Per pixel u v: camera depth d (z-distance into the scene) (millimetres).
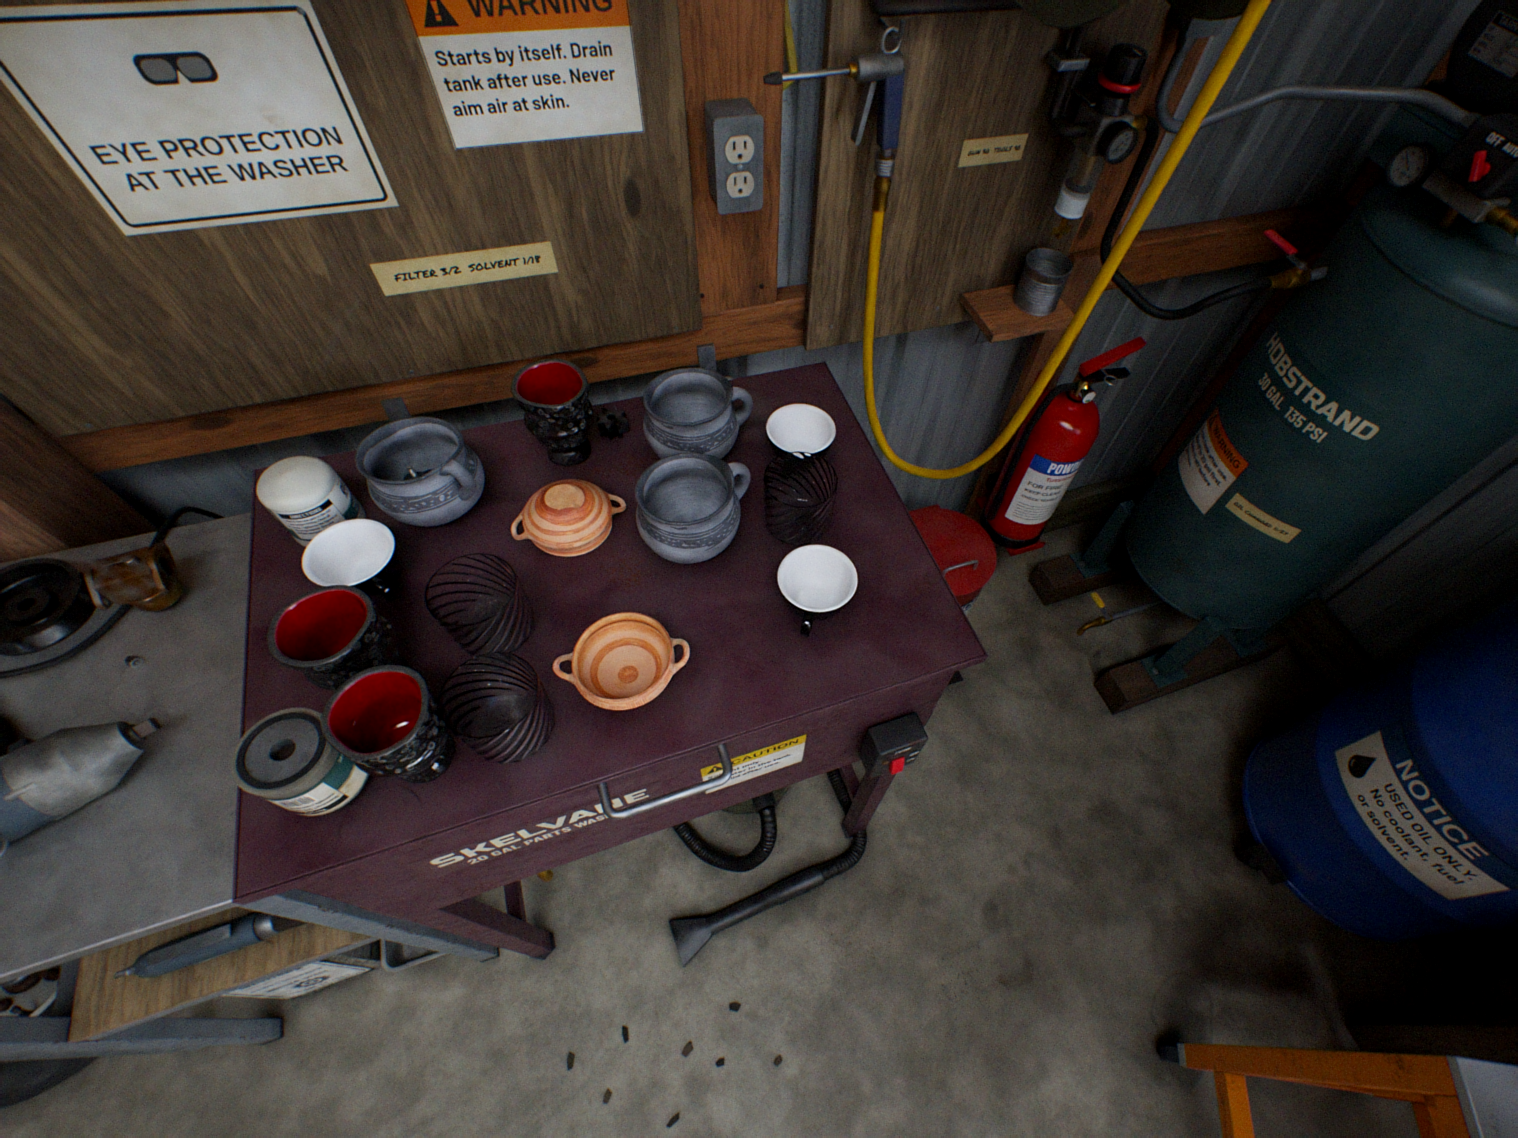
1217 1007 1406
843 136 851
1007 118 908
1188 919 1492
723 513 752
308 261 757
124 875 622
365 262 779
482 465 861
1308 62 1072
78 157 624
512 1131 1213
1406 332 975
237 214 700
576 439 833
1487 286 898
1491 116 836
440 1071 1249
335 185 709
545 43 676
